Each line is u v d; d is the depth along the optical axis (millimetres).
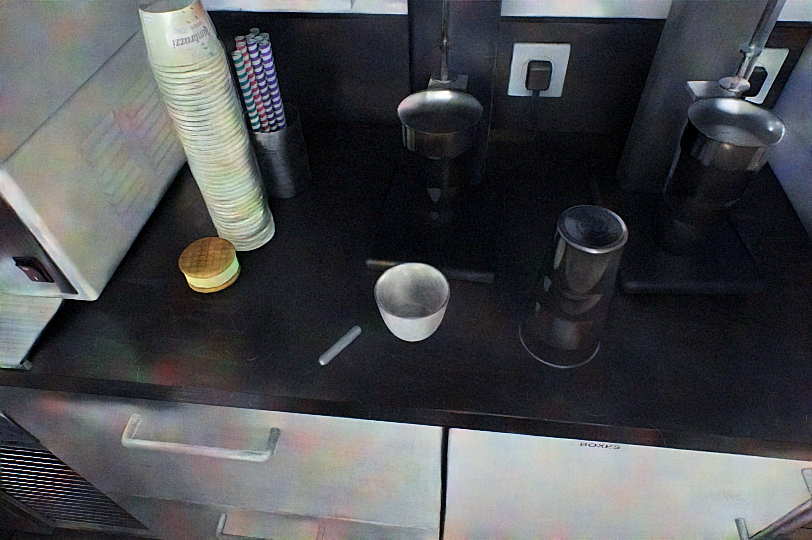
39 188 552
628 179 713
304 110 917
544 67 780
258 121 710
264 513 917
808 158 733
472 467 722
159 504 949
